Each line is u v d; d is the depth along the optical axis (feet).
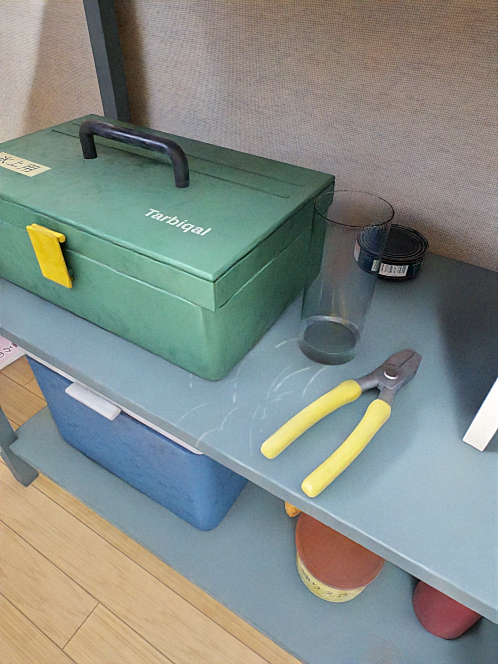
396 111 1.765
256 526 2.228
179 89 2.237
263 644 2.205
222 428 1.216
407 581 2.054
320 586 1.899
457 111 1.656
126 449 2.084
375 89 1.761
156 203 1.326
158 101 2.346
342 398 1.249
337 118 1.903
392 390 1.277
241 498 2.336
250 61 1.964
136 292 1.261
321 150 2.022
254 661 2.153
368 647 1.860
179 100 2.273
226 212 1.295
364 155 1.931
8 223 1.429
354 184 2.030
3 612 2.281
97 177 1.454
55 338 1.466
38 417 2.689
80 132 1.507
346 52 1.741
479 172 1.731
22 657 2.143
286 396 1.306
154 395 1.297
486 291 1.720
